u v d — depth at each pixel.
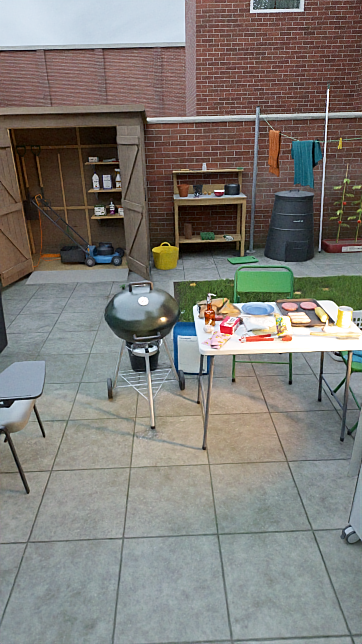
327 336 2.230
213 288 4.853
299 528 1.998
